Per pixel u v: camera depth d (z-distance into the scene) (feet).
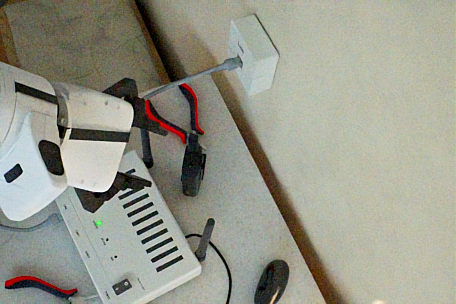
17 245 2.242
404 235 1.607
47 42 3.872
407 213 1.547
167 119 2.613
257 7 2.074
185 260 2.177
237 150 2.577
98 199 1.820
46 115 1.381
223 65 2.122
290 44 1.910
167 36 3.864
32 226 2.289
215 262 2.313
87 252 2.144
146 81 3.618
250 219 2.423
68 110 1.503
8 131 1.294
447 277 1.449
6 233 2.260
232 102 2.869
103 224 2.206
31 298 2.146
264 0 1.986
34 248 2.246
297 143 2.188
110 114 1.690
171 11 3.473
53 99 1.420
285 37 1.929
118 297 2.077
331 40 1.617
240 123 2.866
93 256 2.139
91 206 1.798
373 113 1.537
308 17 1.704
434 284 1.530
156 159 2.508
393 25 1.292
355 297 2.166
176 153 2.534
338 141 1.822
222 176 2.505
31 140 1.319
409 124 1.381
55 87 1.568
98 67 3.801
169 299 2.217
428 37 1.182
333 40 1.605
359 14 1.418
